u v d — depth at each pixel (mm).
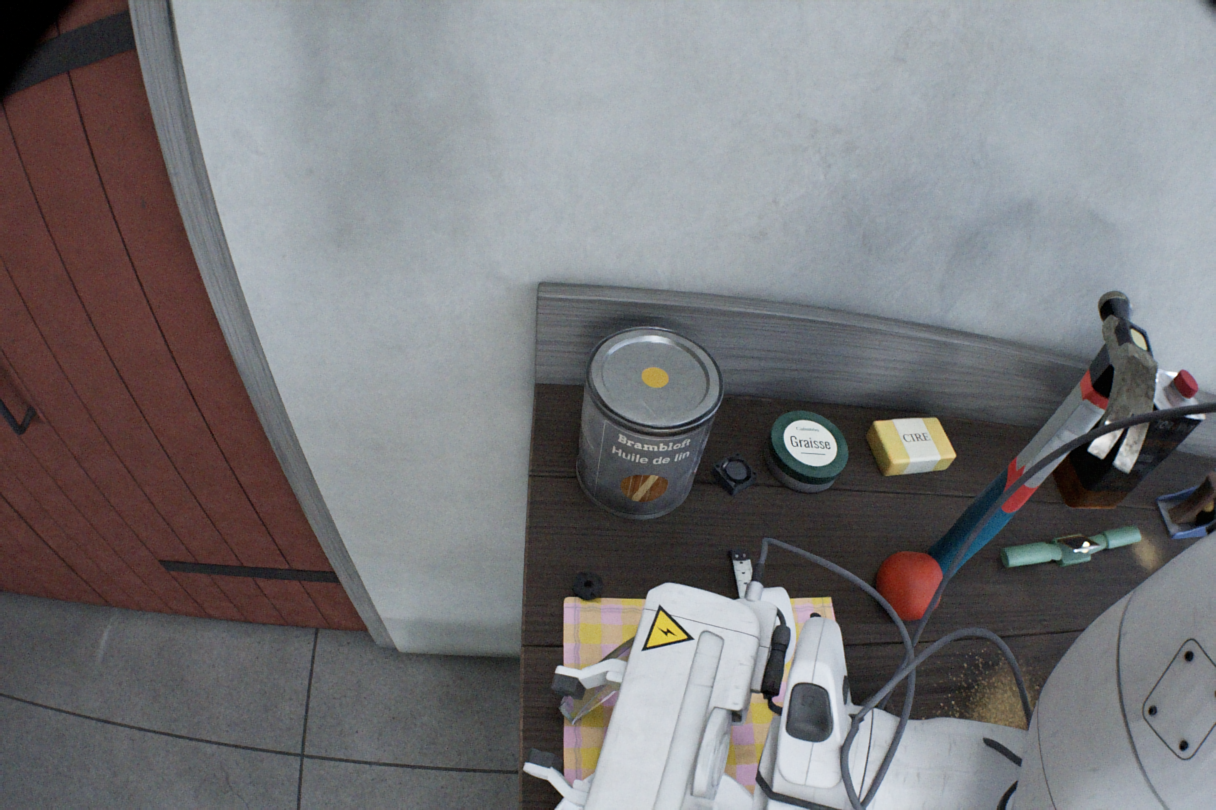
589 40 399
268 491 927
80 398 702
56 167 411
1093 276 576
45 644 1220
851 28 385
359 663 1376
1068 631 626
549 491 626
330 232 523
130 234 510
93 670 1226
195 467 861
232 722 1251
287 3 332
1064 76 389
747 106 450
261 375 678
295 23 348
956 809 296
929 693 570
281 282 562
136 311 598
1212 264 531
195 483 895
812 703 318
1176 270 549
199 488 907
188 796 1143
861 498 671
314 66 384
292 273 556
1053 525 695
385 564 1056
